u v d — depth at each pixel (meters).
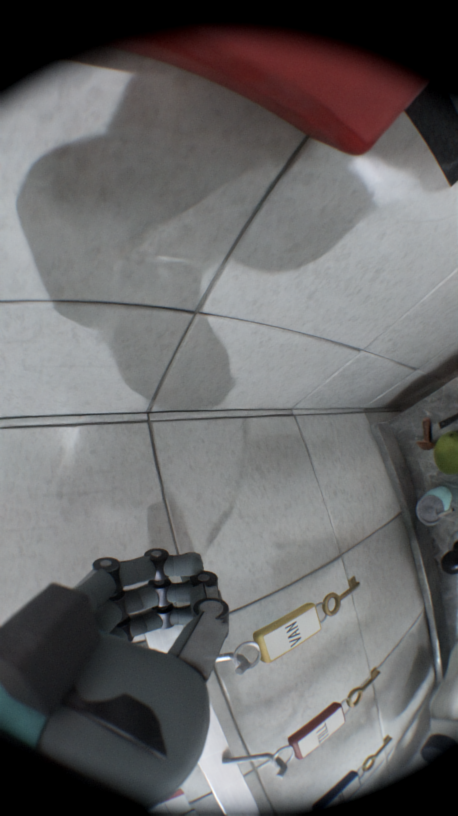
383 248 0.142
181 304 0.158
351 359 0.291
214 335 0.195
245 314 0.182
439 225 0.121
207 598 0.118
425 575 0.341
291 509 0.300
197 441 0.286
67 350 0.159
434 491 0.348
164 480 0.250
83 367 0.181
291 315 0.195
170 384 0.240
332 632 0.243
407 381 0.421
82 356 0.170
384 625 0.278
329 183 0.096
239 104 0.057
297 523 0.295
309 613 0.177
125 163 0.071
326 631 0.241
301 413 0.386
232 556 0.243
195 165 0.080
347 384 0.354
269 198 0.103
